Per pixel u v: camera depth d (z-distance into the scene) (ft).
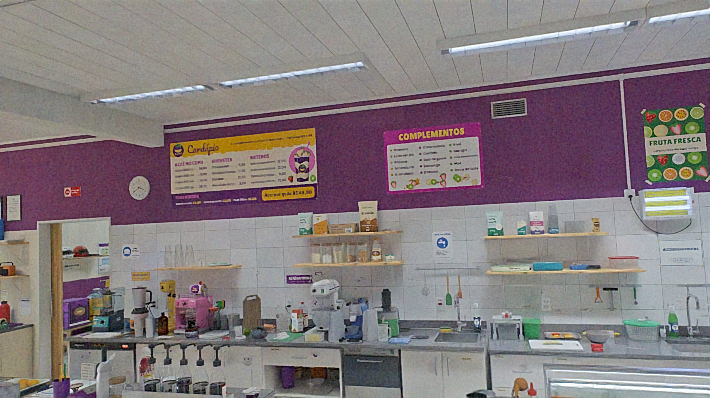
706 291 12.762
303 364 13.702
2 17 9.025
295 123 16.307
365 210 15.104
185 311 16.244
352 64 11.930
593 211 13.590
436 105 14.970
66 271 28.059
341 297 15.599
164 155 17.751
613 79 13.540
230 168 16.930
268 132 16.583
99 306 28.152
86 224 29.561
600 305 13.452
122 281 18.051
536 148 14.091
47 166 19.288
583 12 9.950
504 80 14.326
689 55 13.015
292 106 16.267
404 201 15.141
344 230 15.050
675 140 13.097
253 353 14.159
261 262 16.459
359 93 15.101
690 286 12.860
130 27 9.651
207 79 12.730
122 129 15.875
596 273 13.510
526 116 14.204
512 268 13.586
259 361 14.095
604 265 13.461
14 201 19.677
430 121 15.004
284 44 10.865
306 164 16.116
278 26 9.895
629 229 13.320
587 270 12.979
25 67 11.627
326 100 15.753
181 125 17.591
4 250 19.751
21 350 18.681
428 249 14.860
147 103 15.164
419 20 9.928
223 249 16.897
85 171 18.748
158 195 17.759
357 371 13.263
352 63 11.931
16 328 18.474
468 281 14.484
